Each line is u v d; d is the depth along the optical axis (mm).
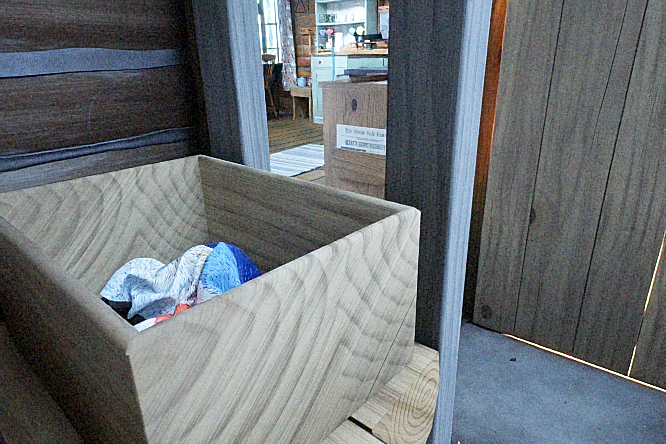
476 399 1211
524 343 1432
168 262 558
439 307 414
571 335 1325
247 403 260
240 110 528
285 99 6525
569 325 1320
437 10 335
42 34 479
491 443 1078
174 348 214
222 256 425
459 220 394
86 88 520
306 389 300
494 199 1344
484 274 1439
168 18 573
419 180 388
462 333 1487
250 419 266
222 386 243
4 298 413
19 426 353
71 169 534
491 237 1386
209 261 412
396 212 362
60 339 288
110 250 501
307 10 5784
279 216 473
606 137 1120
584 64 1103
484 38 352
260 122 555
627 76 1059
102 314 222
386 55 4529
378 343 357
